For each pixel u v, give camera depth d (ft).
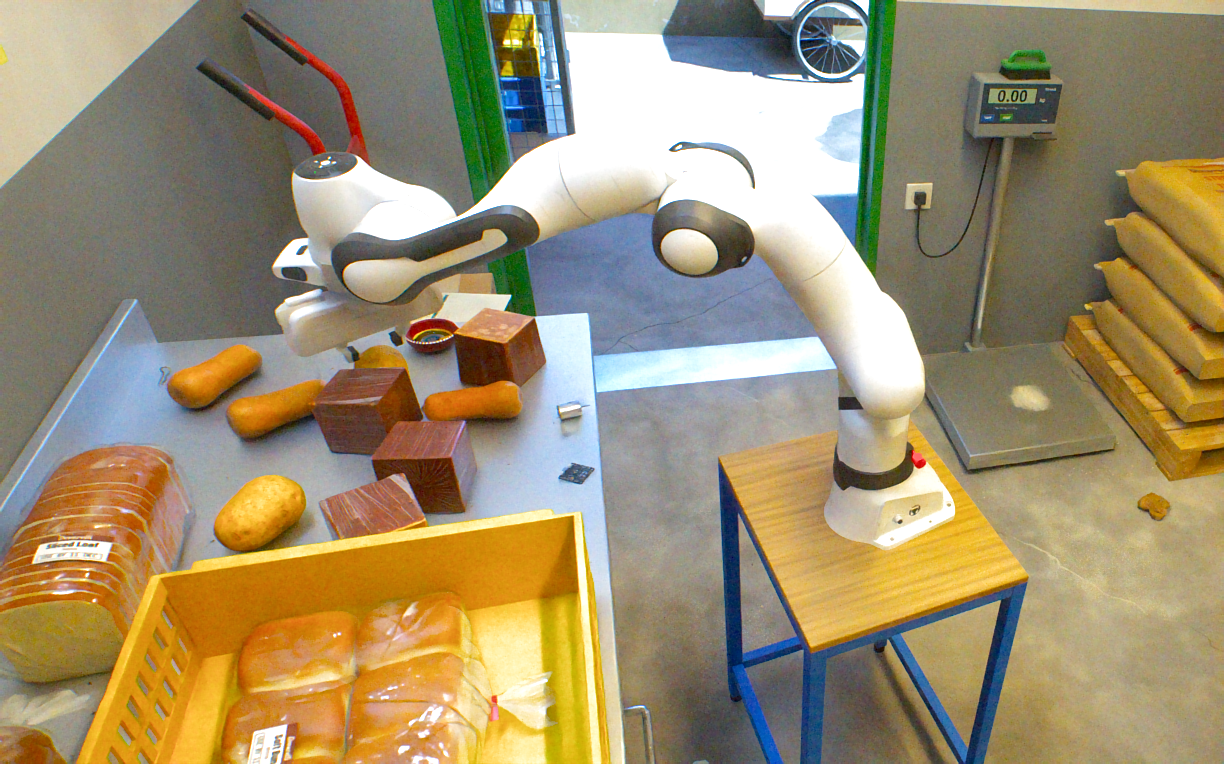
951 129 9.111
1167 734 6.866
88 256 4.267
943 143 9.173
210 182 5.718
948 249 9.949
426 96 7.350
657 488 8.349
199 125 5.658
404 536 3.246
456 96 7.413
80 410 3.926
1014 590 4.868
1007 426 9.320
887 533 4.931
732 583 5.891
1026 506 8.763
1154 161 10.196
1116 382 10.128
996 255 10.217
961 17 8.472
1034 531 8.493
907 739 6.565
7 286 3.665
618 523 7.936
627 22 19.317
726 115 16.254
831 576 4.680
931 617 4.649
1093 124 9.641
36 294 3.844
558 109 14.998
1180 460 9.168
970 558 4.904
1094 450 9.442
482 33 7.679
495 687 3.255
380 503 3.559
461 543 3.315
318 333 4.074
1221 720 7.028
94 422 4.018
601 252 11.741
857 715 6.676
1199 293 8.708
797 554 4.775
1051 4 8.697
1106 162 9.983
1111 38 9.122
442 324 4.986
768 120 16.305
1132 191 9.608
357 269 3.582
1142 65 9.424
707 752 6.294
